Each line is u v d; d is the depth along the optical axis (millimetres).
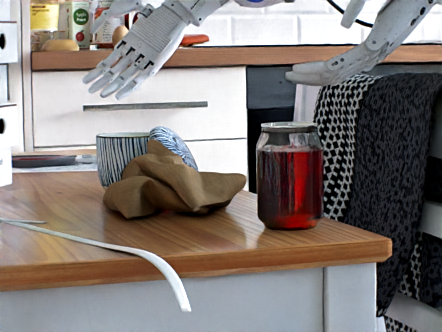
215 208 1297
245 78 2741
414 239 1439
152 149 1293
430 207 1441
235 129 2743
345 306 1081
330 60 1126
